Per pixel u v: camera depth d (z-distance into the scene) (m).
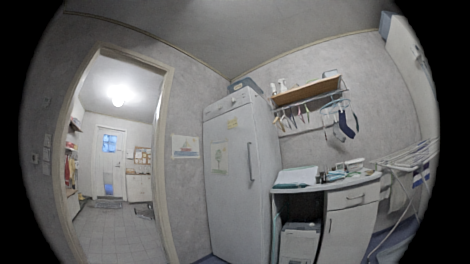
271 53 1.383
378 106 0.545
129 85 1.611
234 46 1.282
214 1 0.678
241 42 1.221
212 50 1.323
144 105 2.384
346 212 0.416
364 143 0.662
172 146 0.966
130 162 2.746
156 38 0.934
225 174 0.959
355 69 0.717
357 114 0.736
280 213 0.875
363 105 0.684
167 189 0.837
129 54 0.703
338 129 0.797
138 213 1.764
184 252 0.717
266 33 1.070
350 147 0.769
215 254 0.874
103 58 0.853
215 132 1.116
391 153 0.397
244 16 0.864
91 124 1.895
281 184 0.818
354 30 0.577
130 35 0.686
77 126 1.131
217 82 1.668
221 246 0.850
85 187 1.396
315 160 1.005
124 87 1.613
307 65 1.140
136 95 1.950
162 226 0.690
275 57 1.438
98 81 1.181
